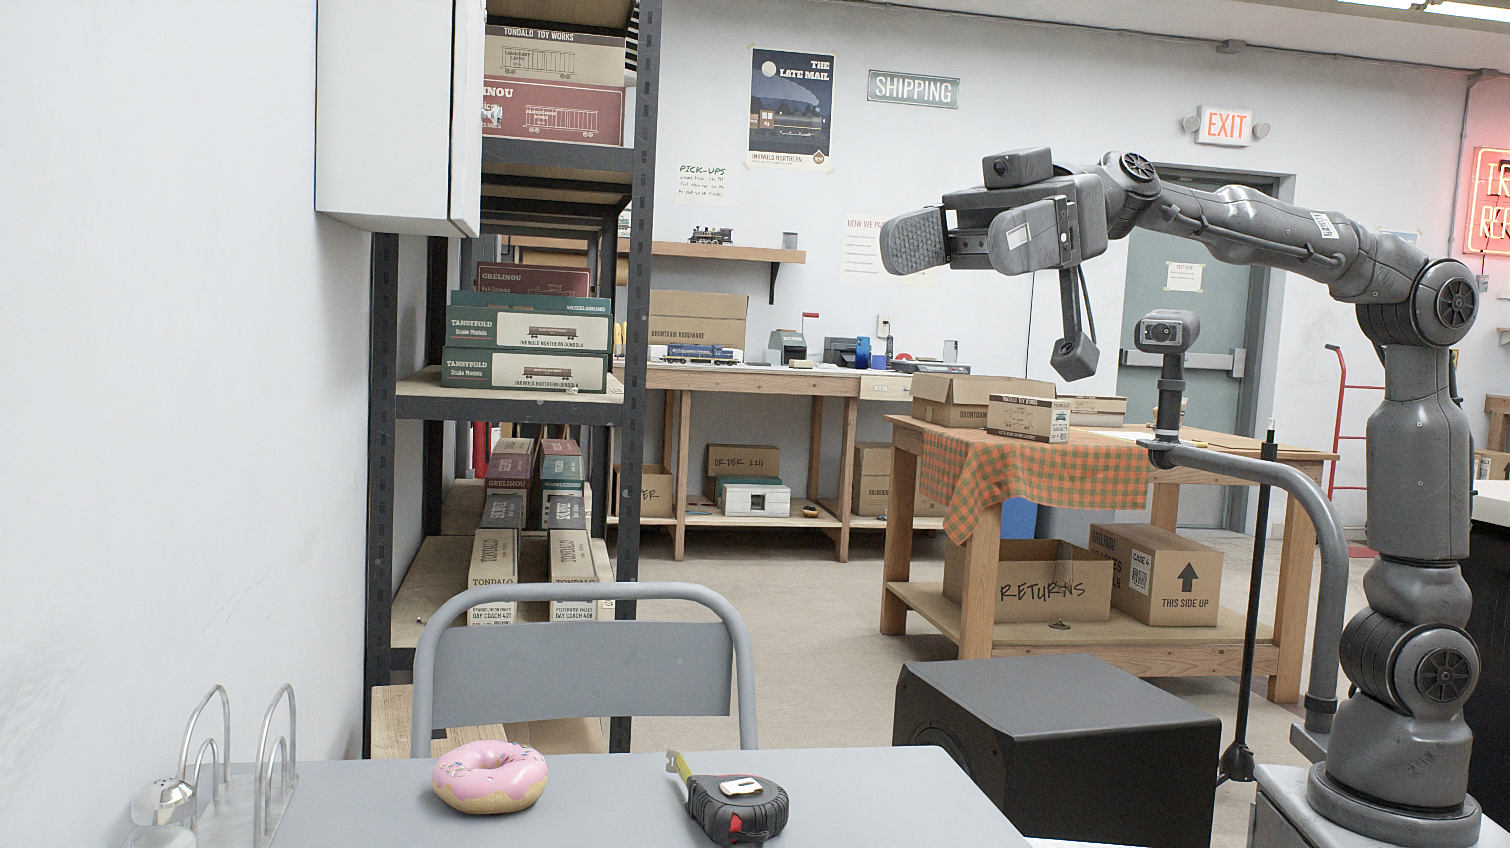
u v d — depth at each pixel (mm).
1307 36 5747
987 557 3210
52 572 643
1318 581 5306
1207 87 6045
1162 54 5974
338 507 1570
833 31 5621
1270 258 825
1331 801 925
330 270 1453
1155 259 6374
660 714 1360
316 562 1424
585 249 5209
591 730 2142
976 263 744
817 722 3077
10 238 579
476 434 4410
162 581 835
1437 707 894
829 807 857
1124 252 6058
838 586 4687
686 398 4928
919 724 2165
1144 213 786
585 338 2039
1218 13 5430
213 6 913
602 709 1348
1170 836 2006
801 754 959
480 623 1942
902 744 2230
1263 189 6424
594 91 1880
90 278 683
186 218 863
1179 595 3536
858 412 5869
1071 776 1916
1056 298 6012
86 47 666
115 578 741
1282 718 3316
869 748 981
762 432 5781
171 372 839
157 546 821
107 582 727
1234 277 6482
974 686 2127
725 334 5394
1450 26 5059
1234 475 1267
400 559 2321
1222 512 6637
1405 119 6297
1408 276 853
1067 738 1905
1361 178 6285
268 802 754
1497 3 4776
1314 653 1142
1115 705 2061
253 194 1058
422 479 2714
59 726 660
